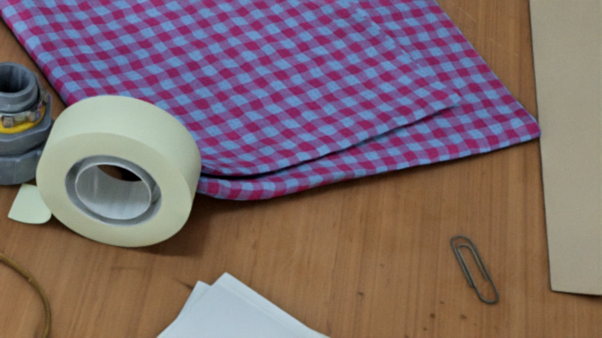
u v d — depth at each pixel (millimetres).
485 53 579
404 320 473
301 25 569
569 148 540
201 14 566
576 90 564
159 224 466
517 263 499
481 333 474
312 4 580
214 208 498
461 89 558
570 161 535
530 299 487
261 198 498
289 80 545
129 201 474
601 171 531
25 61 540
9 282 463
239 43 556
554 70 573
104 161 451
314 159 517
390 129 531
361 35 570
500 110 551
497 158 535
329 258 489
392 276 487
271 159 508
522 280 493
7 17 543
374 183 517
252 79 543
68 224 477
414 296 482
